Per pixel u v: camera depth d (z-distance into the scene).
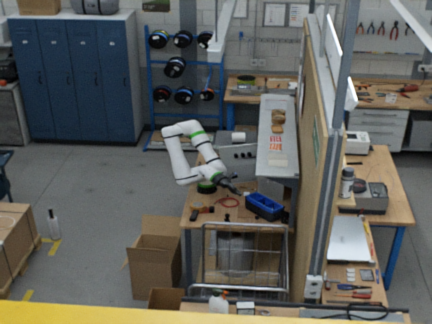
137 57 6.606
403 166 6.495
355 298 3.366
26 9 6.042
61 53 6.190
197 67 6.720
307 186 3.360
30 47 6.175
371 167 4.881
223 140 5.087
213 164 4.160
